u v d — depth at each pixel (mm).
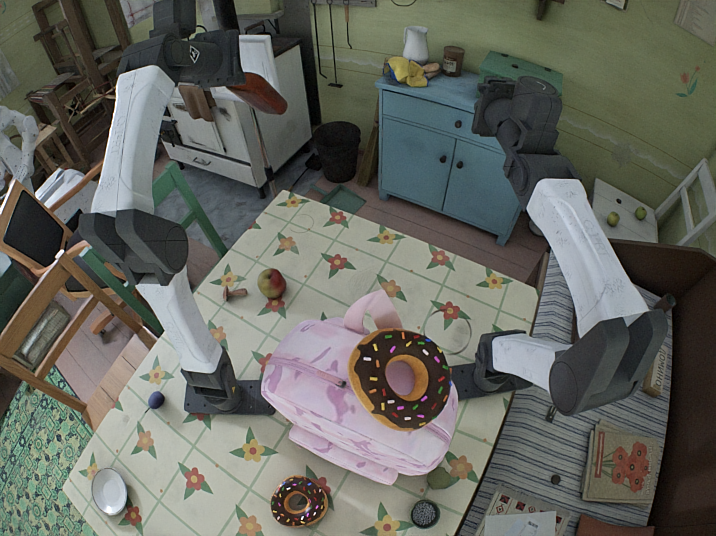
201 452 585
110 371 982
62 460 1149
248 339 722
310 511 496
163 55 324
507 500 742
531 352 414
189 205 1033
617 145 1295
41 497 1016
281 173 2170
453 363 675
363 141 2169
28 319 688
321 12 1543
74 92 2045
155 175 2286
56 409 1296
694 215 1092
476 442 582
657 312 243
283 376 363
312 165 2142
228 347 712
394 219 1906
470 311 739
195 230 1929
